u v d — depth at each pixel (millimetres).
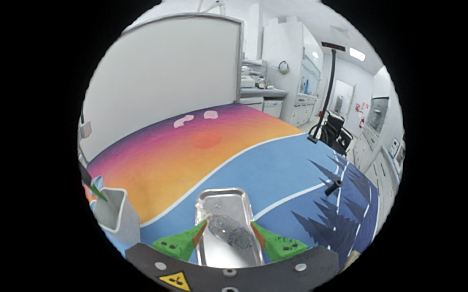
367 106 1549
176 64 427
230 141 400
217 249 115
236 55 625
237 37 512
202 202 198
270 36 1115
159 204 168
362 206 115
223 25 381
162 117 563
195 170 274
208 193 212
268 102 1332
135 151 300
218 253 108
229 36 478
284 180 261
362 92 1536
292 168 298
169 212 160
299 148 386
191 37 349
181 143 372
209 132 448
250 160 322
